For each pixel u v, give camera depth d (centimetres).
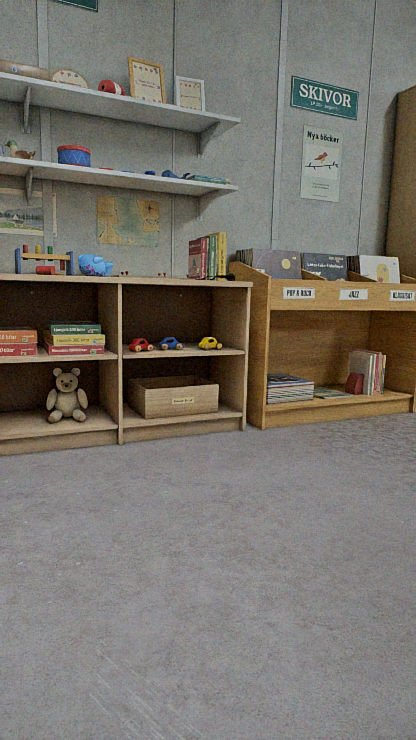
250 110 277.1
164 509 164.0
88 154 227.2
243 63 271.0
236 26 265.9
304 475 197.6
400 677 94.5
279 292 251.0
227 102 270.7
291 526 154.3
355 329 332.0
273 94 281.5
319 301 262.5
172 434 243.9
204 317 284.4
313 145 297.6
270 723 83.7
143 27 246.0
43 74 209.9
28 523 152.0
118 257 259.2
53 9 228.1
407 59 317.0
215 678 93.1
